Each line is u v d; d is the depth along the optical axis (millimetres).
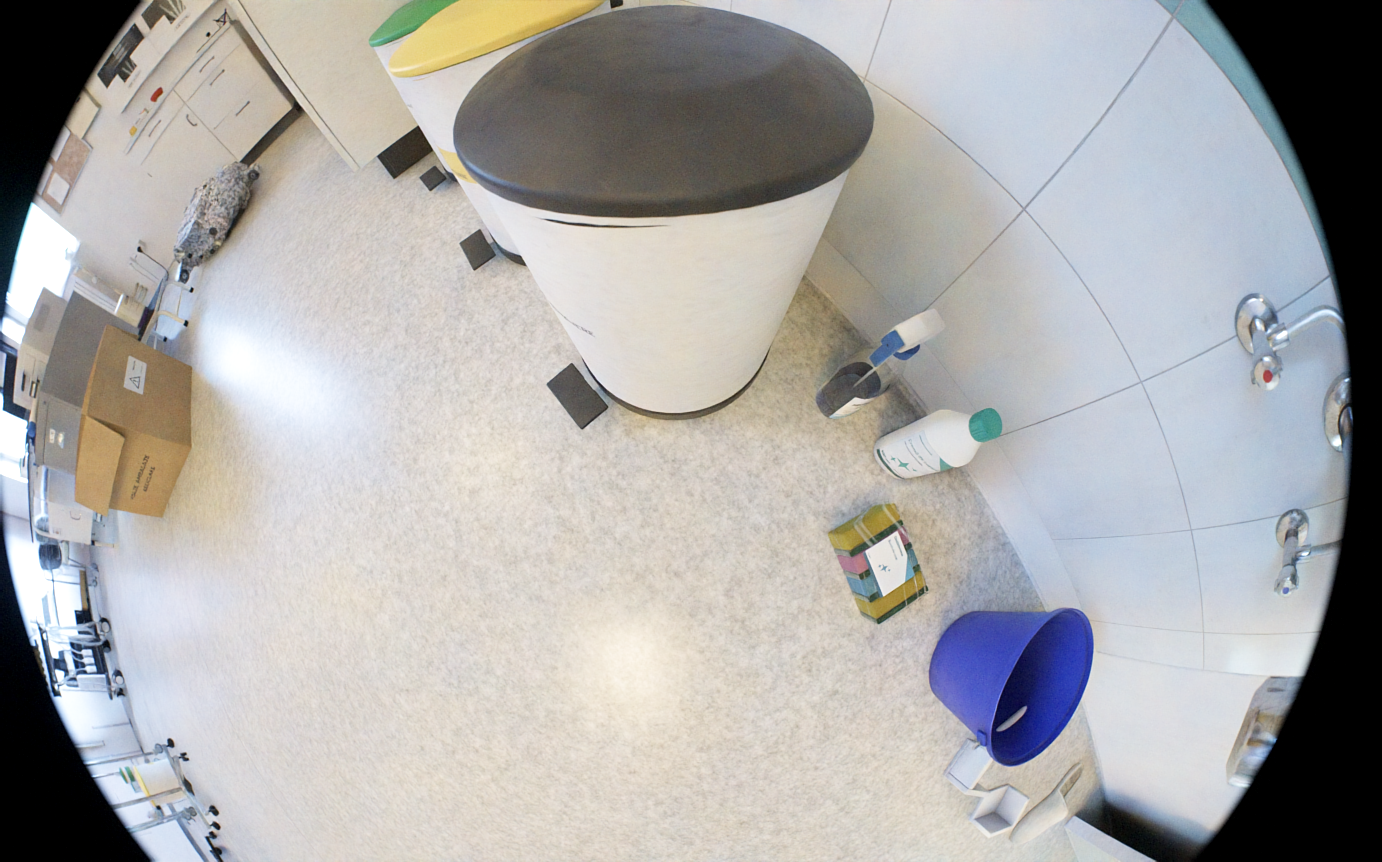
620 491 541
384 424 575
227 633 459
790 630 488
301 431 579
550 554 522
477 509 539
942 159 260
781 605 497
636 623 497
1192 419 126
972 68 163
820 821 396
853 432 551
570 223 185
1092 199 149
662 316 276
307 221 743
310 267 688
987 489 493
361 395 591
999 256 275
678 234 189
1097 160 123
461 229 669
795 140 159
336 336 627
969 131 213
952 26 144
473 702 465
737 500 534
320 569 513
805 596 499
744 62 158
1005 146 193
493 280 632
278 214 785
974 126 205
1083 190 152
